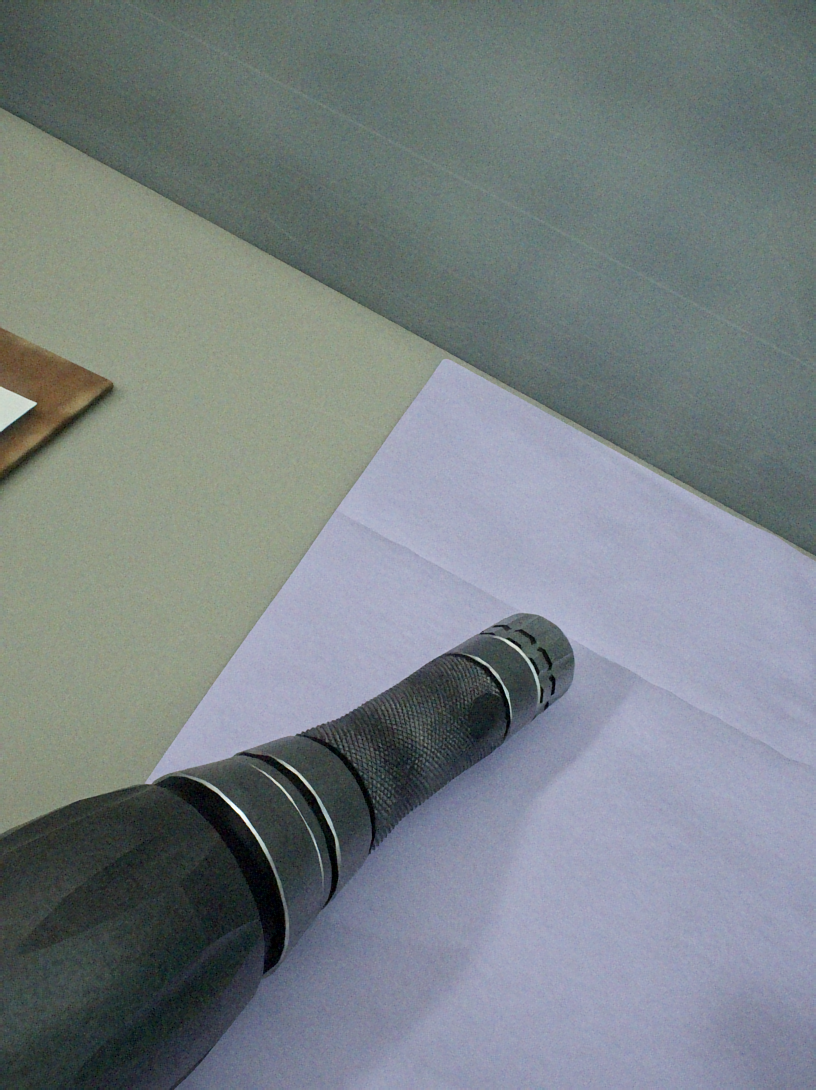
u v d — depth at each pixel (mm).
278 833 114
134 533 195
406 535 241
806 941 187
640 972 162
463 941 151
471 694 164
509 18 295
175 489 214
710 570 309
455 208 334
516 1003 146
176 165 355
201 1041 97
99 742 151
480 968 148
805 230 306
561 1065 141
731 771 222
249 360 281
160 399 241
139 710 160
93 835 99
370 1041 130
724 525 346
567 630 239
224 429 244
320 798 124
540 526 279
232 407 255
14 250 270
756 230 310
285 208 352
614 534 298
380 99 320
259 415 258
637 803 198
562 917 164
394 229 345
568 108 305
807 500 360
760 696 257
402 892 153
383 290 360
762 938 182
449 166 327
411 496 257
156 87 340
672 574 294
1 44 347
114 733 154
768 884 196
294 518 226
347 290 364
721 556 322
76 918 90
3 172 309
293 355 298
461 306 355
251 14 316
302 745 133
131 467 213
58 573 176
